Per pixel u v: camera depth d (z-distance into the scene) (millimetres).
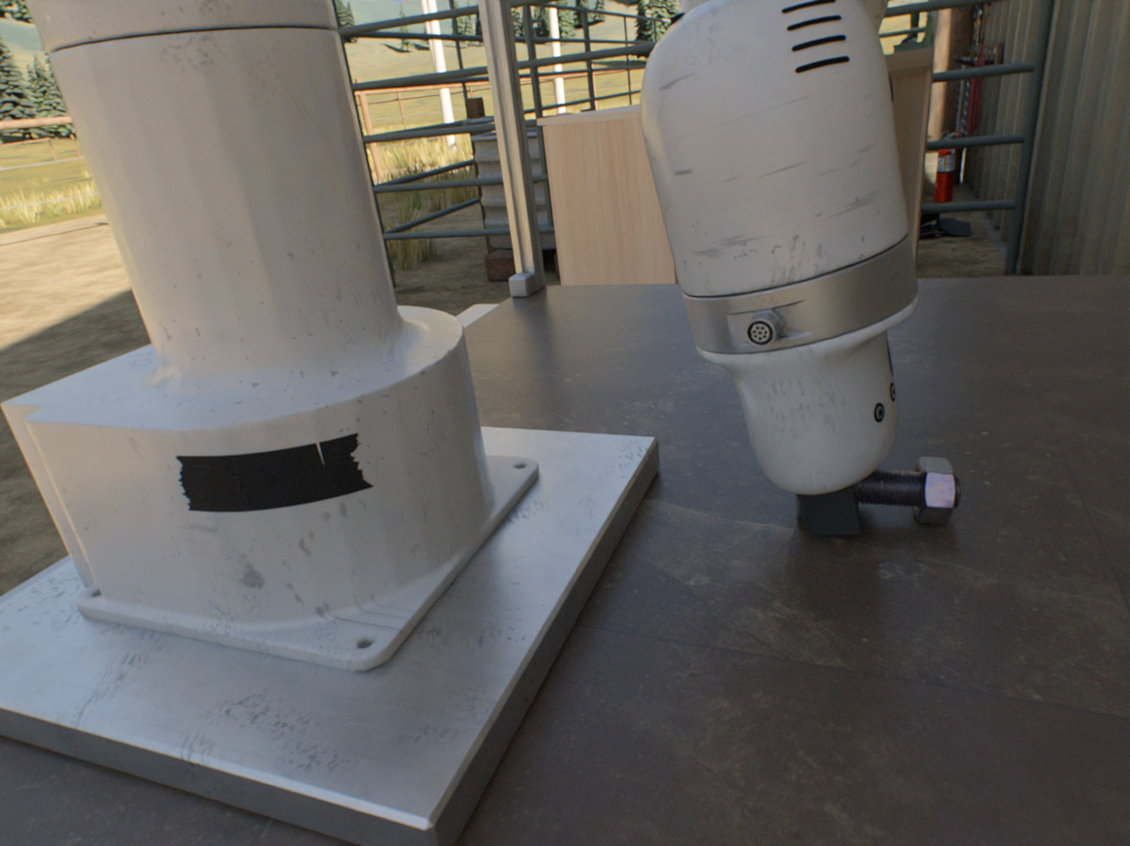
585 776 199
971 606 242
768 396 248
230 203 207
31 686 233
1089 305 487
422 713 203
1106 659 216
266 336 223
